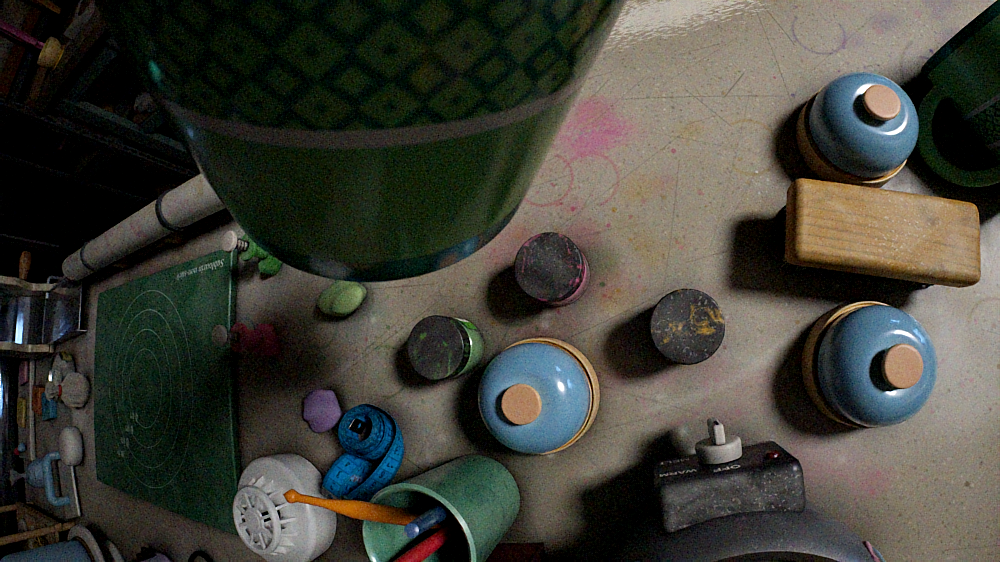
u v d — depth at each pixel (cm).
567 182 28.2
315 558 29.1
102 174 262.0
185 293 40.9
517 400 21.9
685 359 20.6
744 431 21.8
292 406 33.7
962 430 16.7
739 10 25.5
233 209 6.5
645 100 27.1
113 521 44.3
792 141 23.2
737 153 24.4
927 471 17.2
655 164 26.3
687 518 17.0
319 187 5.2
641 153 26.7
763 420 21.5
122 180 240.7
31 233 326.4
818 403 19.8
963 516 15.8
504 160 6.0
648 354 24.6
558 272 23.8
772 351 22.0
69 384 47.9
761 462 16.7
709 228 24.4
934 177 19.4
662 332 21.3
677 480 17.8
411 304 30.9
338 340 32.9
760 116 24.1
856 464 18.9
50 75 101.6
